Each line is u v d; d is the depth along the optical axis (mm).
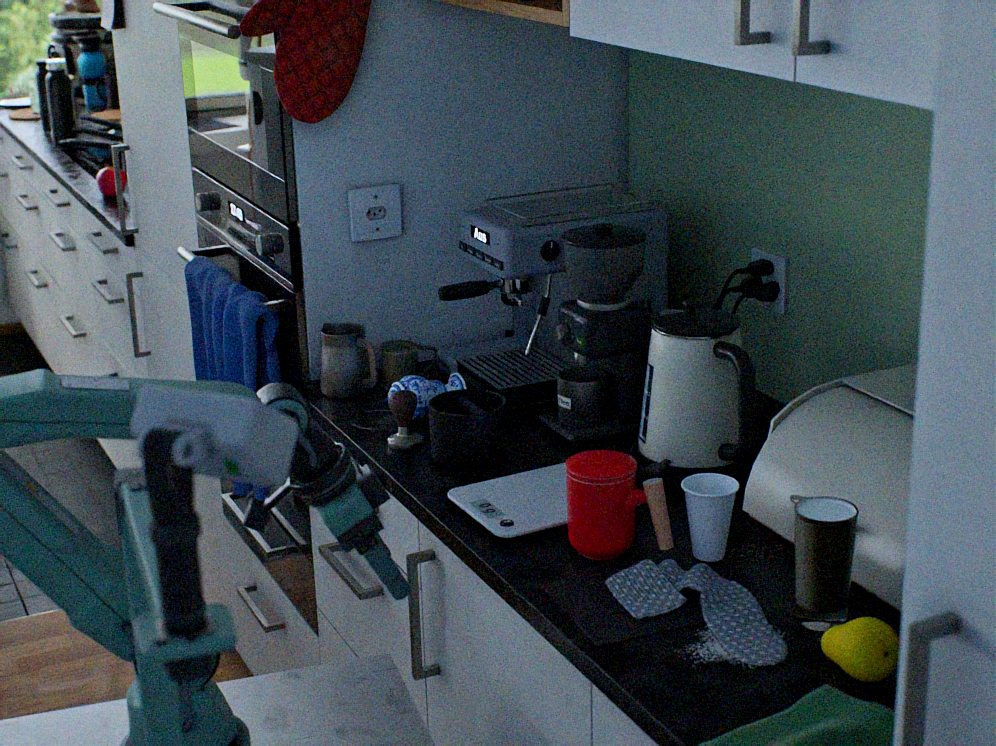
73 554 1510
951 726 1165
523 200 2657
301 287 2528
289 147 2455
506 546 1954
